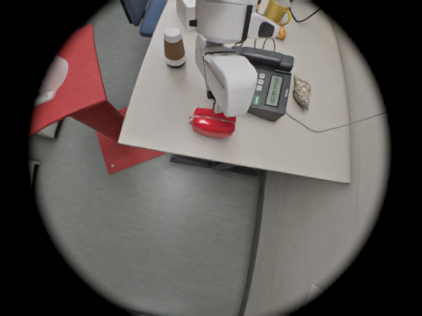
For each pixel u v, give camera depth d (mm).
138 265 1006
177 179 1138
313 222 618
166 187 1120
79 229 994
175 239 1067
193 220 1103
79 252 964
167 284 1006
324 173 476
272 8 486
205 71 302
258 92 444
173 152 432
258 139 468
